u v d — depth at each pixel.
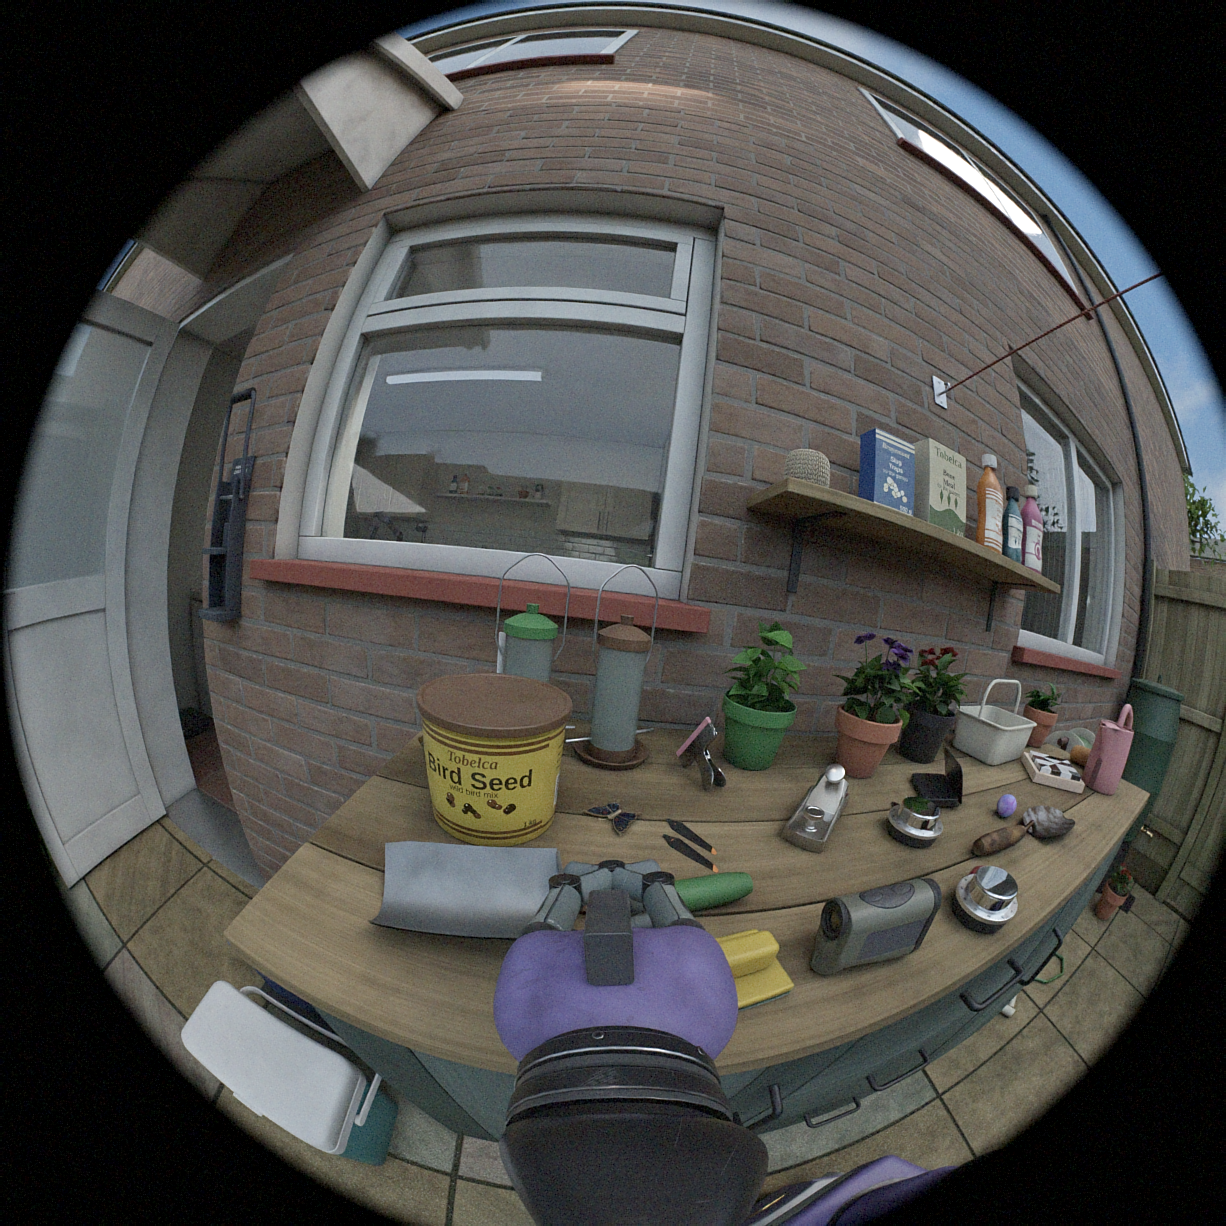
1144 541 0.777
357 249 0.481
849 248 0.567
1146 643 0.808
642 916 0.193
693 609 0.619
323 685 0.637
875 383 0.626
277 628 0.613
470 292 0.616
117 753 0.421
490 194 0.501
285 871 0.187
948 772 0.469
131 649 0.579
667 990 0.085
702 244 0.634
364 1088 0.204
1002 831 0.291
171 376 0.482
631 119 0.450
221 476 0.507
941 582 0.696
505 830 0.313
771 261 0.572
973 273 0.573
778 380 0.619
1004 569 0.542
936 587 0.696
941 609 0.708
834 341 0.610
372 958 0.155
